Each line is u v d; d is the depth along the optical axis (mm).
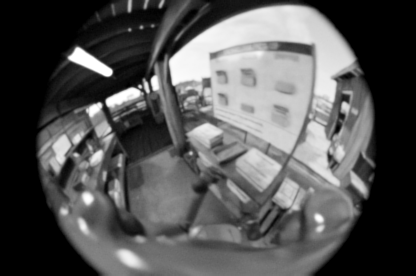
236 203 788
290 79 348
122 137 3363
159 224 243
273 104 525
